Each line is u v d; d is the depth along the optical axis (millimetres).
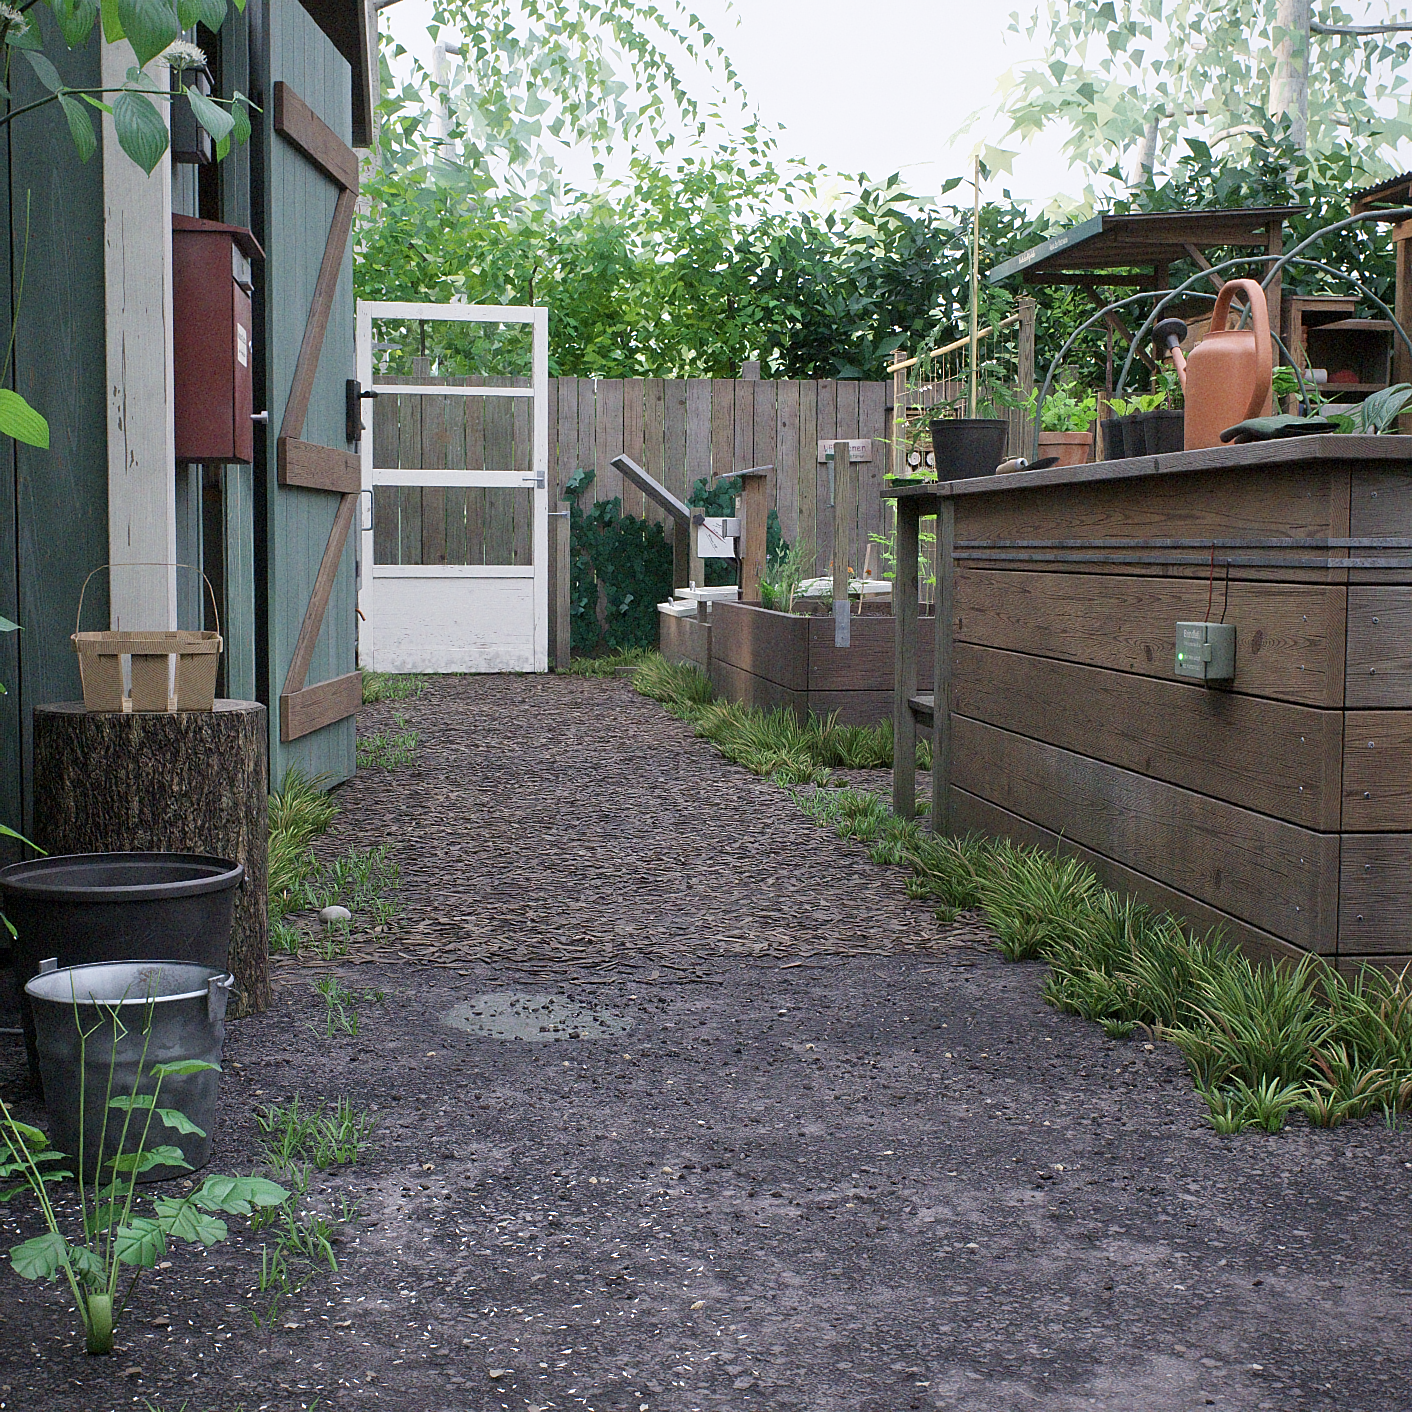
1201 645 2897
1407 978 2651
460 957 3415
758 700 7122
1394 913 2642
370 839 4760
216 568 5363
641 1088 2593
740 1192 2183
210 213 6782
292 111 4941
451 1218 2091
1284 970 2736
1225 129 20735
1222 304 3059
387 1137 2373
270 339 4865
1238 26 18000
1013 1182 2218
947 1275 1936
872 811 5160
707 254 12073
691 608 9626
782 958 3422
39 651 3267
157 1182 2202
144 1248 1646
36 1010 2195
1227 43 18472
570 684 10137
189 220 3378
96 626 3274
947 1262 1972
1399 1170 2267
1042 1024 2951
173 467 3316
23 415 1807
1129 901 3356
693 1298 1874
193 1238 1674
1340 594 2603
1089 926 3110
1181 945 2876
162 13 1940
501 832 4895
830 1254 1993
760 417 11739
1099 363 11478
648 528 11681
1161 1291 1898
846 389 11783
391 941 3535
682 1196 2166
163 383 3234
